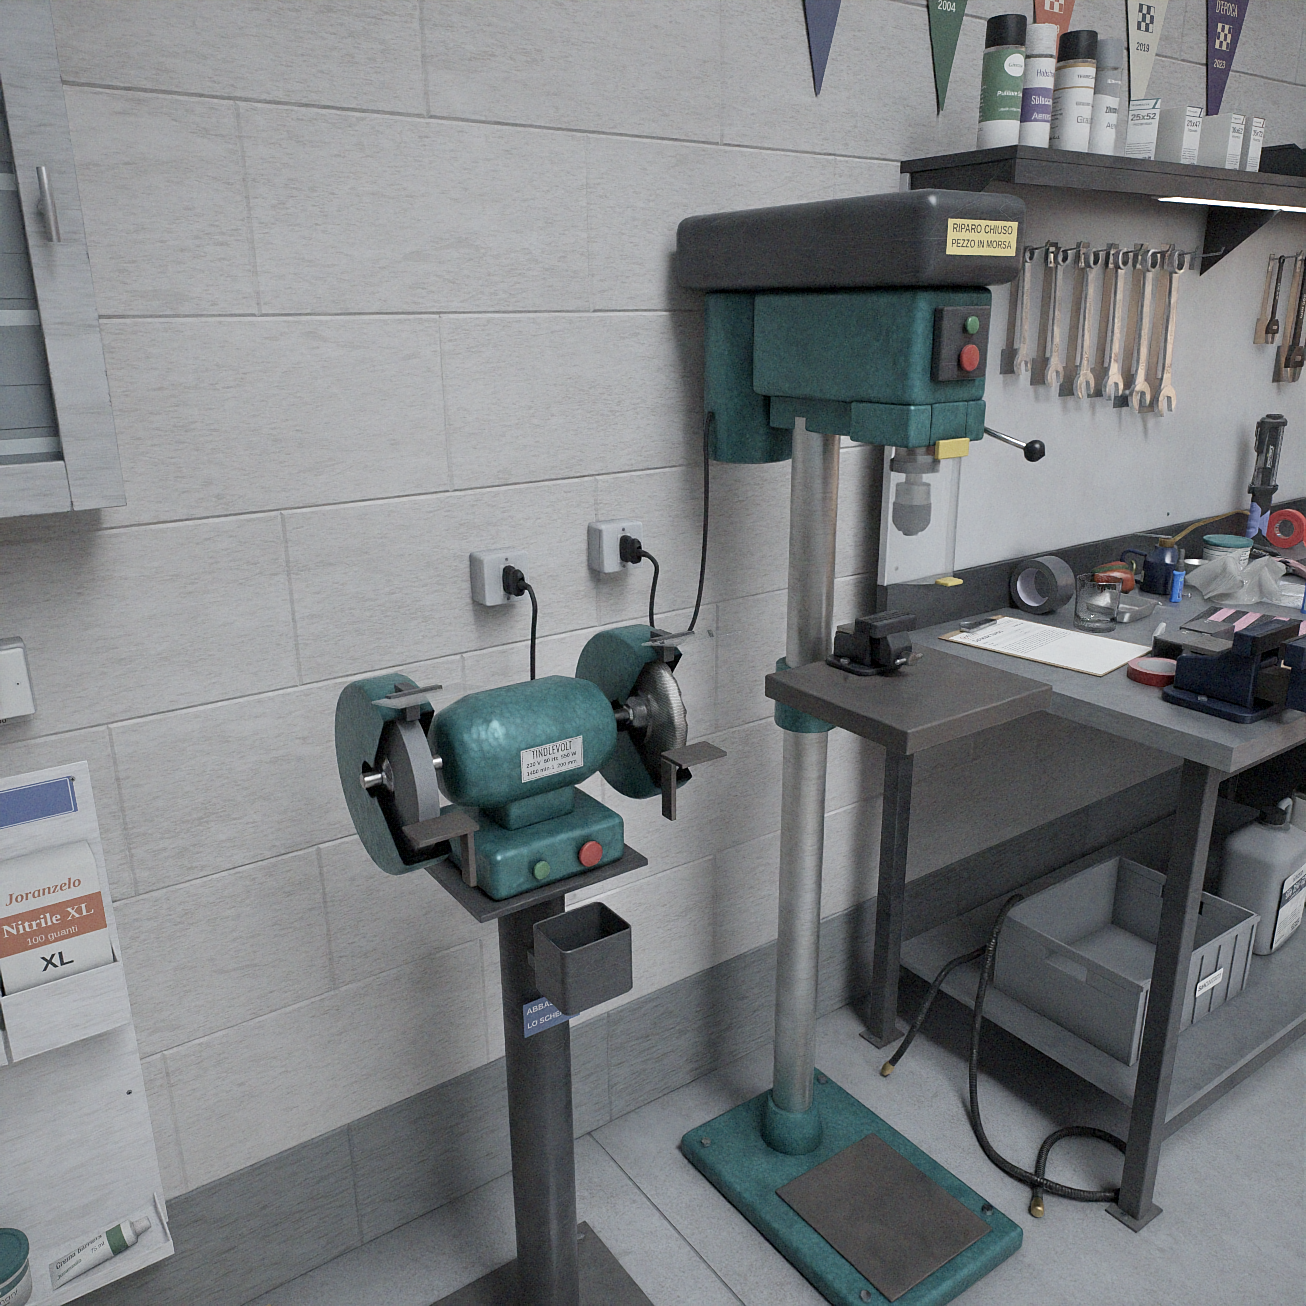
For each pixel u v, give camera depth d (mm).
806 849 1804
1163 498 2539
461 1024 1845
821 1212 1834
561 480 1706
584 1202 1923
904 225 1310
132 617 1388
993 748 2546
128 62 1243
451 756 1277
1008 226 1361
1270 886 2230
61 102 1097
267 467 1440
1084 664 1907
